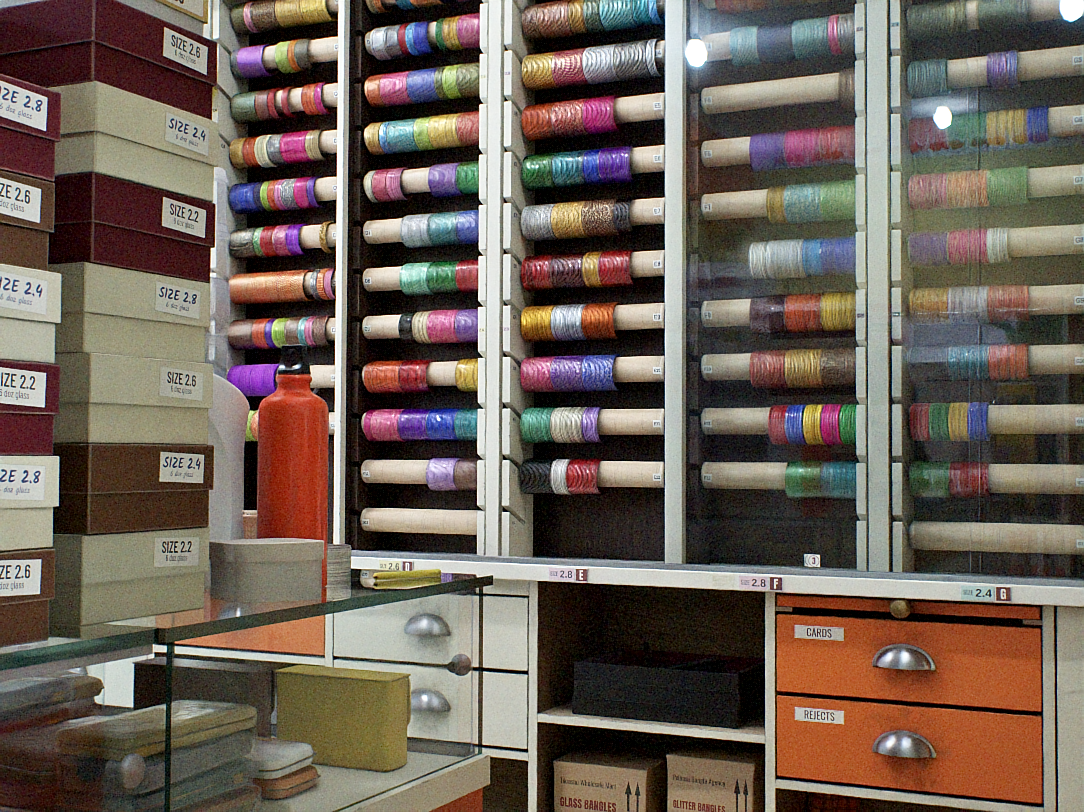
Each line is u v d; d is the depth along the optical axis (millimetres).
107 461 1178
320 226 2933
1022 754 2255
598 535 2751
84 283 1168
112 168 1191
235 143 3020
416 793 1507
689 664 2608
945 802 2304
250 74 3028
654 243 2720
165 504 1247
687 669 2592
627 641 2891
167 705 1172
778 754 2427
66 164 1186
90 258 1174
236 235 3009
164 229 1252
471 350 2886
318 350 3049
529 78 2719
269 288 2965
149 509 1228
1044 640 2246
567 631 2754
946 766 2305
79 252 1179
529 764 2630
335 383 2841
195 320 1294
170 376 1255
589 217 2649
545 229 2694
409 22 2977
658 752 2716
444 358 2913
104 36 1183
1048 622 2245
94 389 1169
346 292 2857
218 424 1482
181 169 1272
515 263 2702
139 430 1222
